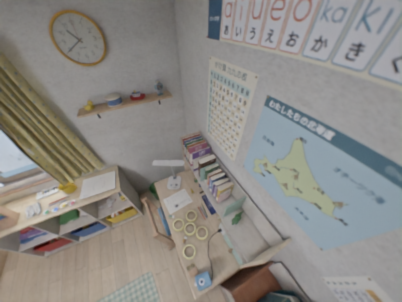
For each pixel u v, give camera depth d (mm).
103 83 1072
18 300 1294
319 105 404
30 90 818
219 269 1022
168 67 1220
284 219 717
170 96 1262
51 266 1536
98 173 1553
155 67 1172
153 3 895
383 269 375
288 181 610
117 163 1649
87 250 1675
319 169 469
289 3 369
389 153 301
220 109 905
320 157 453
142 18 923
